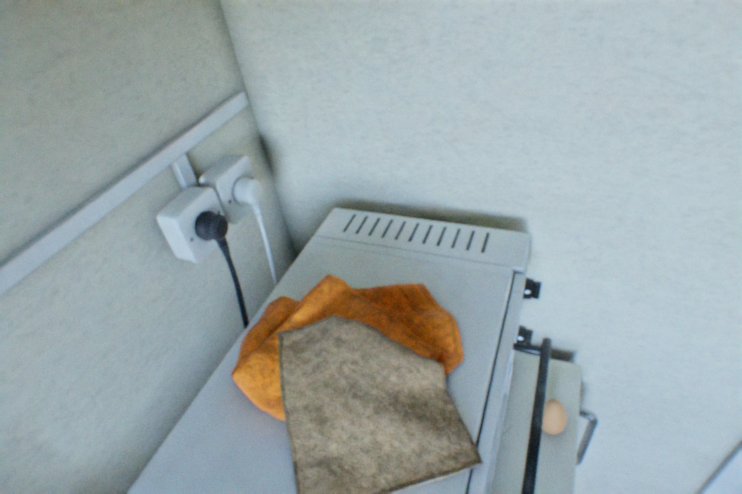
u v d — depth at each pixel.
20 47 0.436
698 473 0.973
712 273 0.663
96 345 0.564
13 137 0.443
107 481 0.613
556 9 0.522
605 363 0.861
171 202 0.612
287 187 0.865
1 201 0.442
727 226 0.611
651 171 0.601
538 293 0.682
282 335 0.521
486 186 0.706
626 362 0.840
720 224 0.613
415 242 0.684
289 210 0.904
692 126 0.549
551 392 0.802
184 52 0.620
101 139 0.528
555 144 0.624
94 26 0.500
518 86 0.592
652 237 0.661
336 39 0.640
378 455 0.437
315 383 0.475
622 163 0.608
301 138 0.776
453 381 0.499
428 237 0.690
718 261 0.648
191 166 0.665
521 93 0.596
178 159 0.625
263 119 0.779
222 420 0.496
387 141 0.718
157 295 0.643
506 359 0.517
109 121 0.534
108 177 0.544
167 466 0.464
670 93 0.535
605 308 0.776
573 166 0.635
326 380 0.475
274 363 0.500
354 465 0.434
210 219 0.610
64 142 0.489
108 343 0.580
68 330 0.527
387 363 0.471
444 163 0.707
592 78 0.554
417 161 0.722
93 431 0.580
